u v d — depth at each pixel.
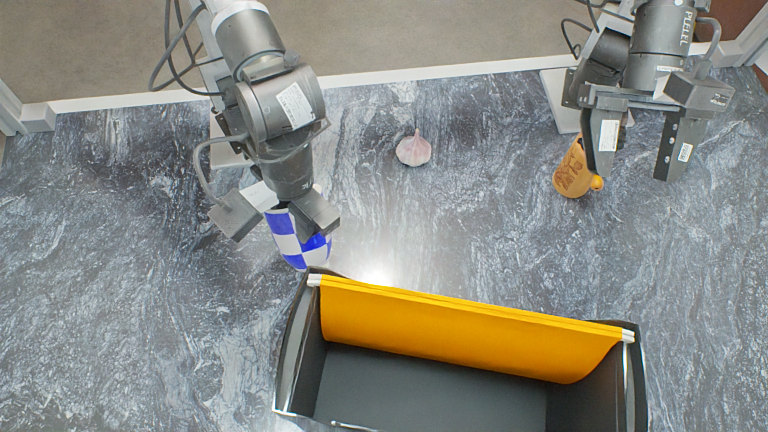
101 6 2.235
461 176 0.942
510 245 0.889
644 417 0.534
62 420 0.752
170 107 0.984
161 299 0.830
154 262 0.856
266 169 0.573
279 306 0.832
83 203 0.895
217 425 0.756
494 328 0.598
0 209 0.886
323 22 2.238
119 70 2.096
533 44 2.226
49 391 0.768
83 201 0.897
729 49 1.043
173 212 0.894
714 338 0.834
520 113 1.005
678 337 0.832
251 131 0.517
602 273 0.873
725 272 0.881
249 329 0.815
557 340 0.596
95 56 2.122
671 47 0.553
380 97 1.009
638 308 0.850
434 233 0.894
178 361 0.792
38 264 0.848
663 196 0.939
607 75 0.918
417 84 1.025
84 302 0.824
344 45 2.189
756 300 0.863
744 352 0.826
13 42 2.138
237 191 0.596
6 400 0.760
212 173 0.928
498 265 0.873
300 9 2.265
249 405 0.769
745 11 1.447
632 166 0.963
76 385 0.772
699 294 0.864
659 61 0.558
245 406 0.768
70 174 0.918
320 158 0.948
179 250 0.866
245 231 0.594
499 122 0.994
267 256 0.866
